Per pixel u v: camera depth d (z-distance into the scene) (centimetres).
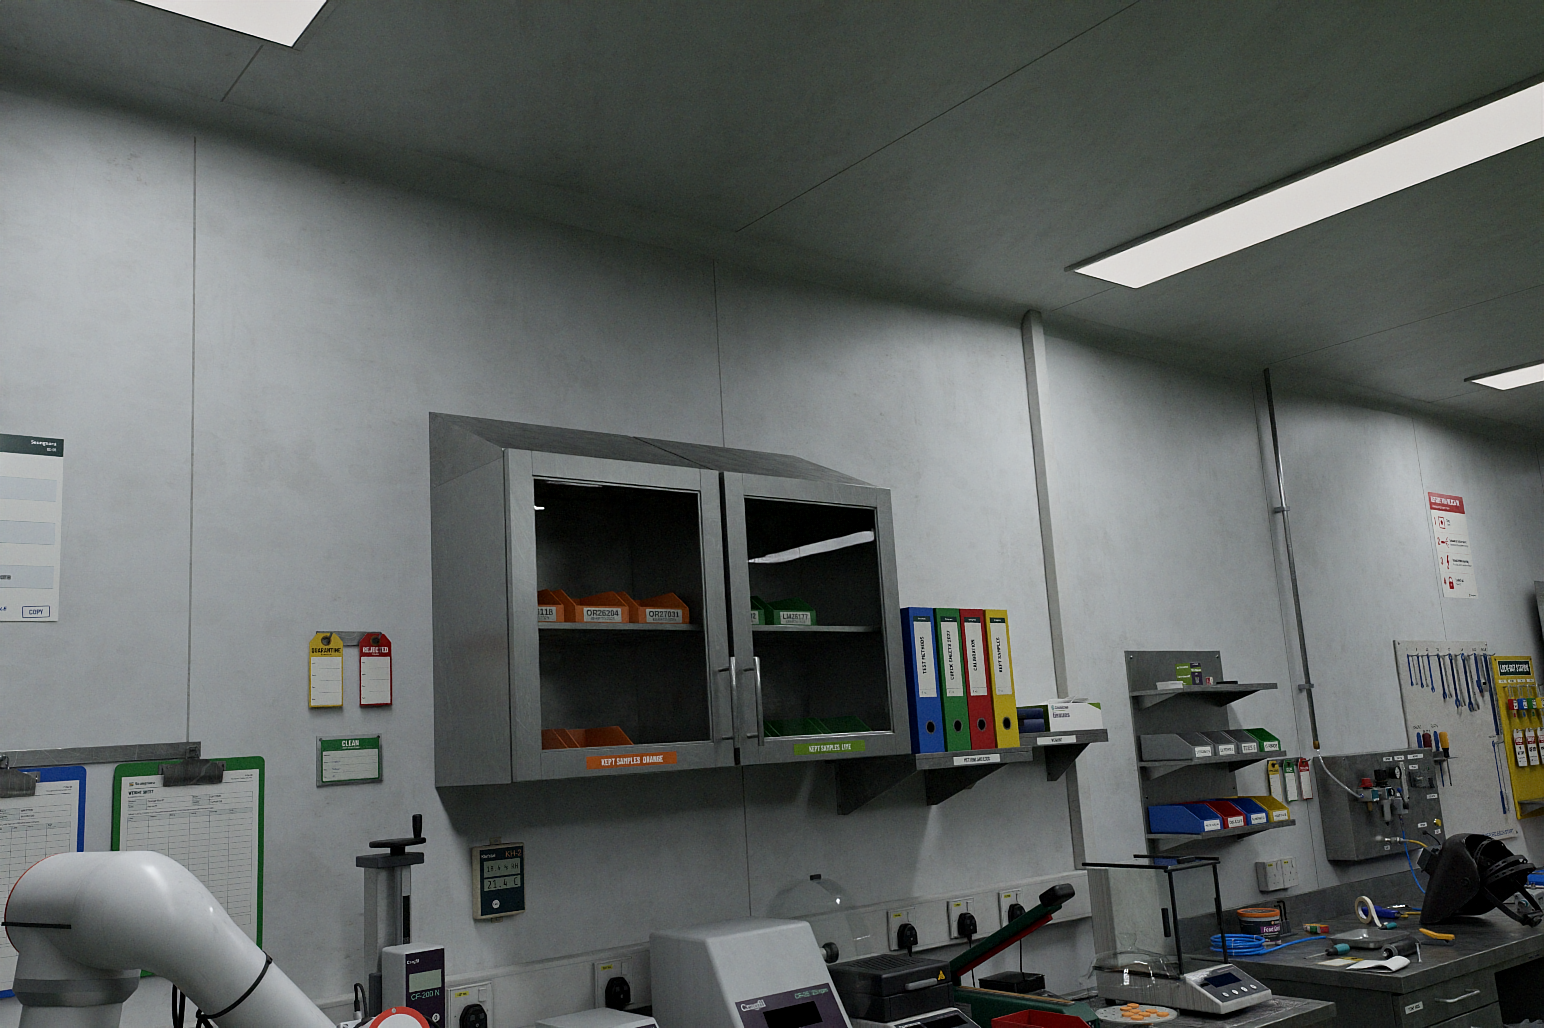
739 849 283.2
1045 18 224.0
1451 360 460.8
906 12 219.3
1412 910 417.3
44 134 220.3
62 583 210.1
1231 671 413.2
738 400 305.0
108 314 221.5
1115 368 402.3
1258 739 385.3
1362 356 448.0
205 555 224.4
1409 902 435.1
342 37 216.6
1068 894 266.8
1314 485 465.9
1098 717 345.7
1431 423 532.9
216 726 220.7
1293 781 422.1
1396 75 252.7
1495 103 264.7
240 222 238.3
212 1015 133.3
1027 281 352.3
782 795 293.1
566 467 234.8
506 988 239.9
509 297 270.9
